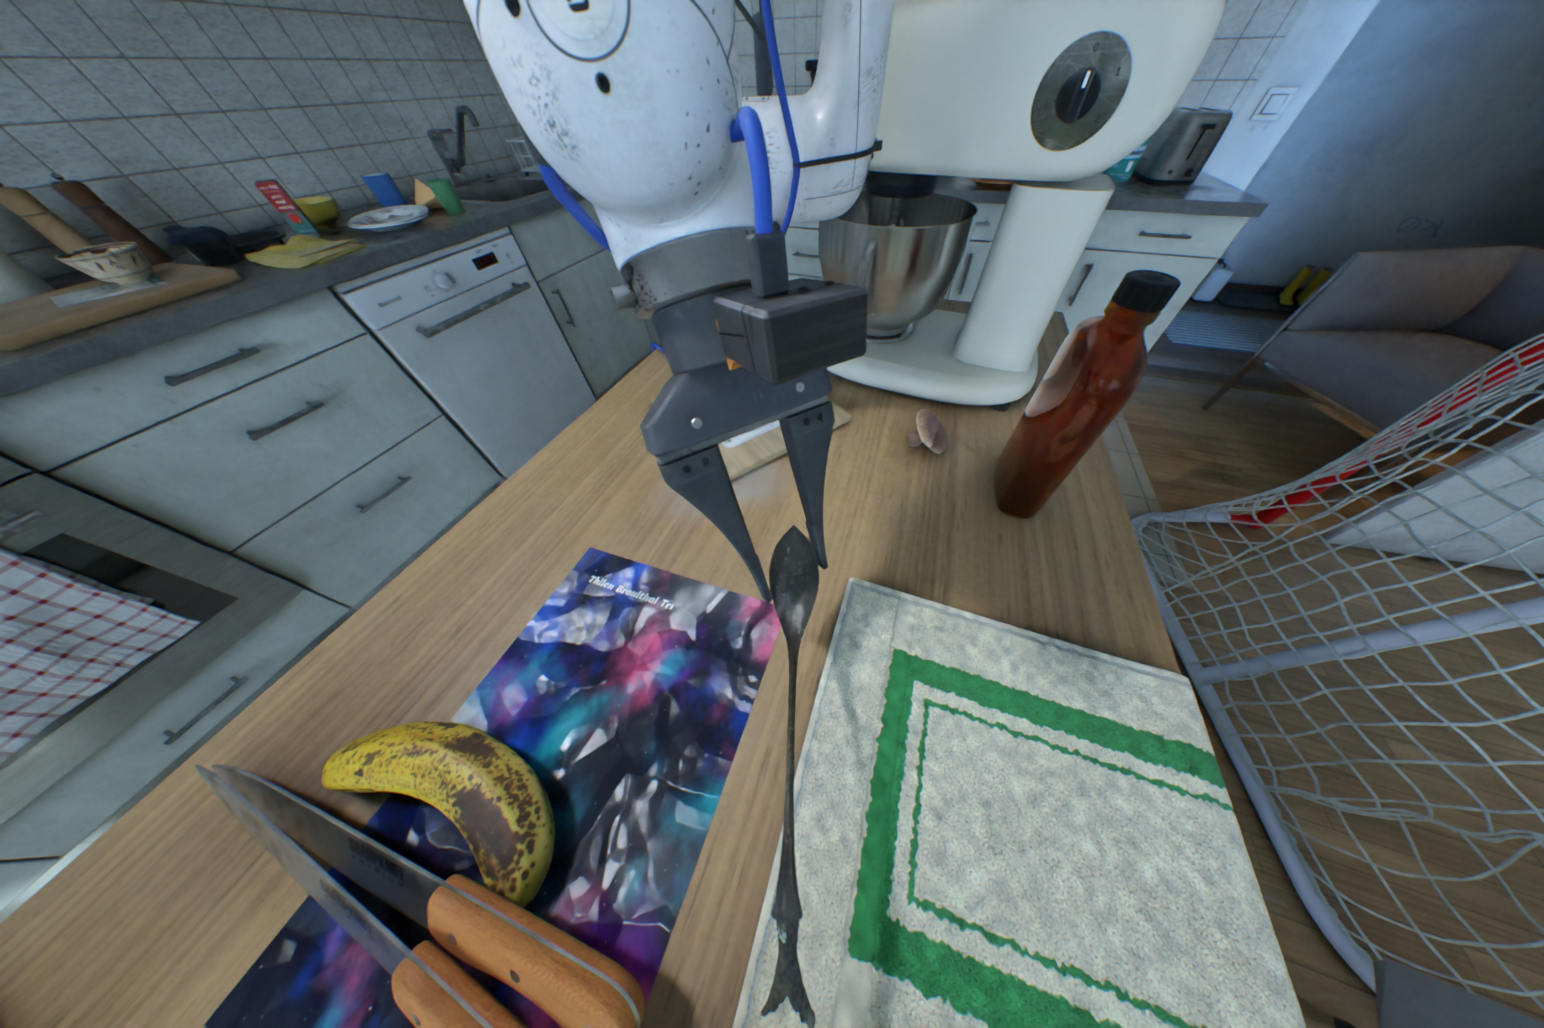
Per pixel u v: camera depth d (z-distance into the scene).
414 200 1.413
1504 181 2.212
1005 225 0.404
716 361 0.175
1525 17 1.863
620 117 0.101
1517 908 0.797
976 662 0.285
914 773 0.241
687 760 0.250
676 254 0.150
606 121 0.101
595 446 0.463
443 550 0.365
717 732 0.260
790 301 0.117
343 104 1.269
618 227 0.152
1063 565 0.343
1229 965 0.187
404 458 1.202
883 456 0.443
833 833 0.223
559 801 0.237
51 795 0.769
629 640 0.304
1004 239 0.411
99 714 0.787
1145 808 0.227
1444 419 0.889
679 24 0.096
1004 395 0.481
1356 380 1.428
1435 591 1.270
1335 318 1.528
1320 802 0.834
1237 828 0.221
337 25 1.220
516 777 0.221
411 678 0.288
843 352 0.131
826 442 0.242
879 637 0.299
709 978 0.190
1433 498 1.178
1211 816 0.223
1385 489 1.571
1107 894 0.205
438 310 1.189
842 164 0.283
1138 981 0.185
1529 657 1.127
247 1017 0.184
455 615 0.321
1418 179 2.299
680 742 0.257
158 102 0.980
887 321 0.499
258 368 0.892
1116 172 1.400
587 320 1.743
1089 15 0.287
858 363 0.523
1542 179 2.168
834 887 0.208
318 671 0.292
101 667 0.744
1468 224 2.361
